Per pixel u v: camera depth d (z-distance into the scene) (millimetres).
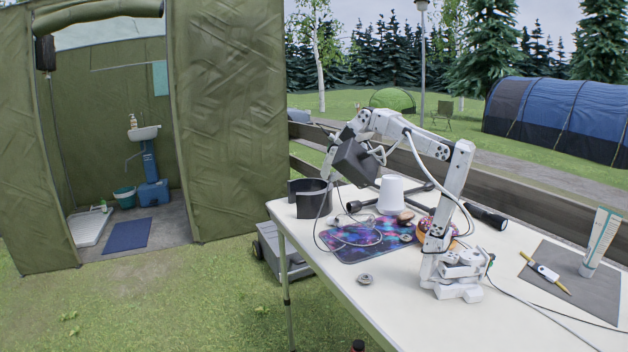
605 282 315
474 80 11206
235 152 1798
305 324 1172
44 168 1200
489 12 9924
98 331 985
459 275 371
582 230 477
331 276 467
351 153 375
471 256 371
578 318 269
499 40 9392
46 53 1388
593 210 446
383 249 537
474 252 382
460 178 321
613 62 7963
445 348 292
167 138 2789
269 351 1016
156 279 1450
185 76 1498
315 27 13490
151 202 2464
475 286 372
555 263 410
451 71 11929
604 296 286
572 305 298
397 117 395
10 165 1083
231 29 1537
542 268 389
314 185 791
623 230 371
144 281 1419
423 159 1005
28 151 1127
